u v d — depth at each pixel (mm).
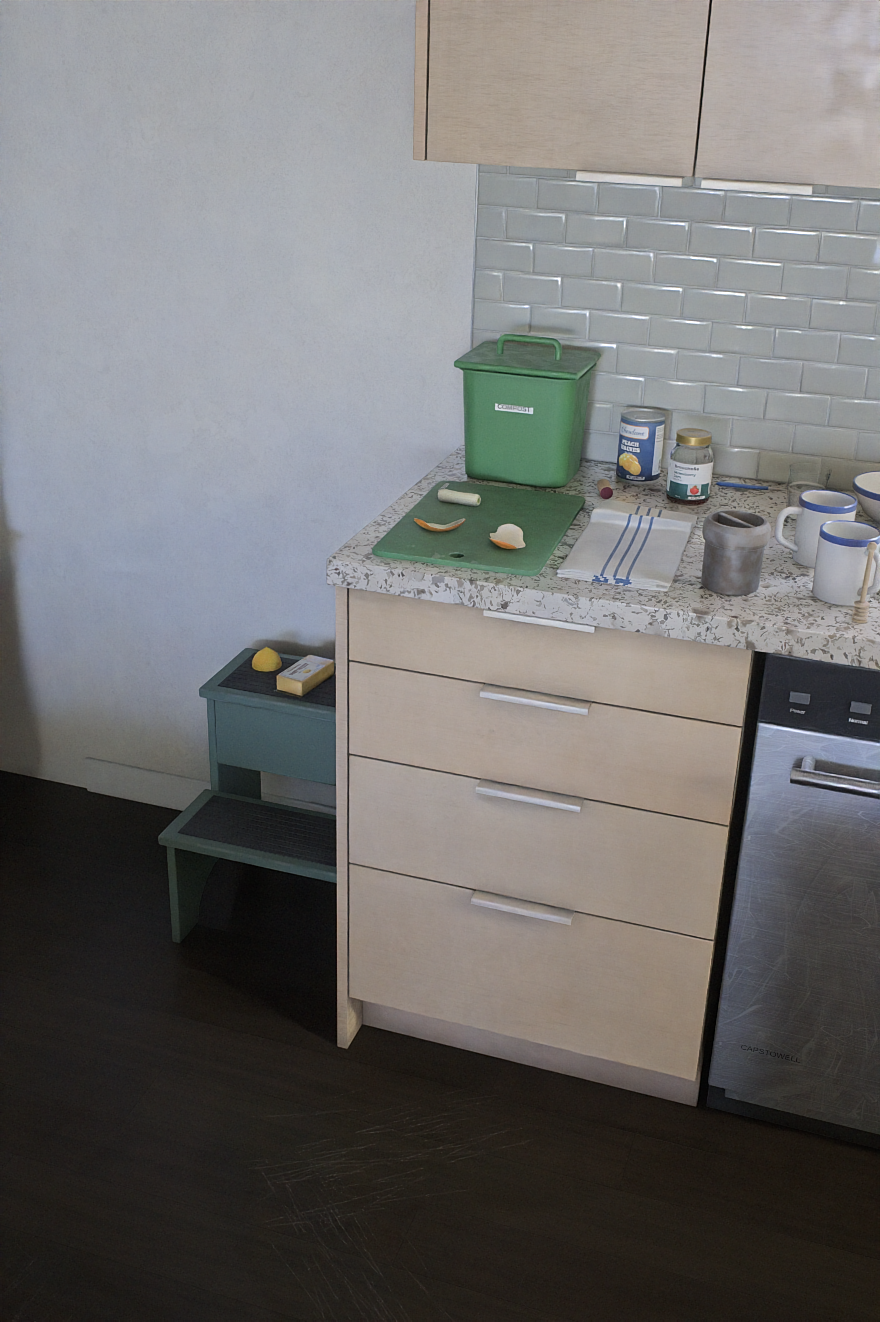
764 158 1914
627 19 1902
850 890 1990
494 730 2078
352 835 2239
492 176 2360
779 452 2387
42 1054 2390
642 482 2380
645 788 2034
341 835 2246
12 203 2681
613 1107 2310
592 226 2339
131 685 3043
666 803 2032
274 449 2705
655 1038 2202
